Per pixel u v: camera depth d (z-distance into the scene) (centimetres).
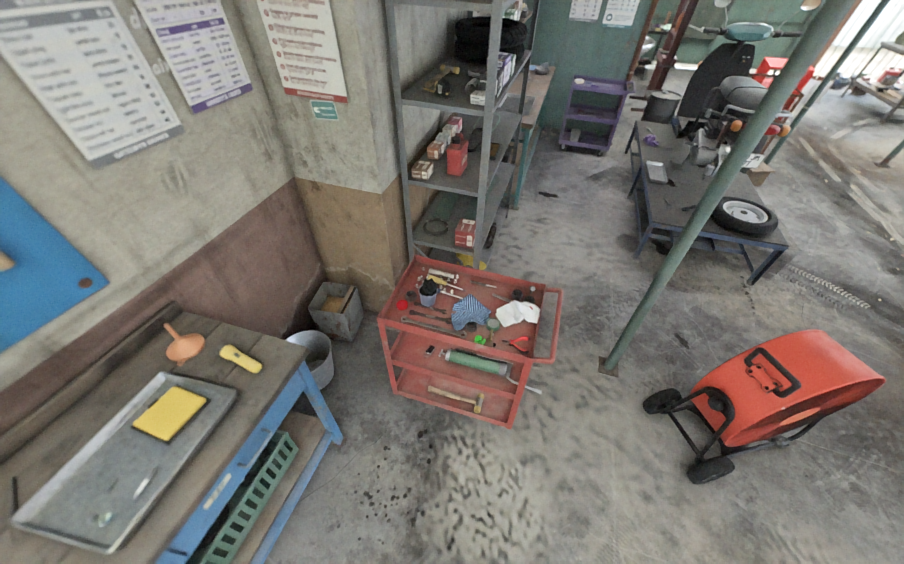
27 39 89.4
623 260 297.9
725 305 265.4
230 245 156.7
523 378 147.5
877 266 303.9
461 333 149.3
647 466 182.7
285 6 129.9
